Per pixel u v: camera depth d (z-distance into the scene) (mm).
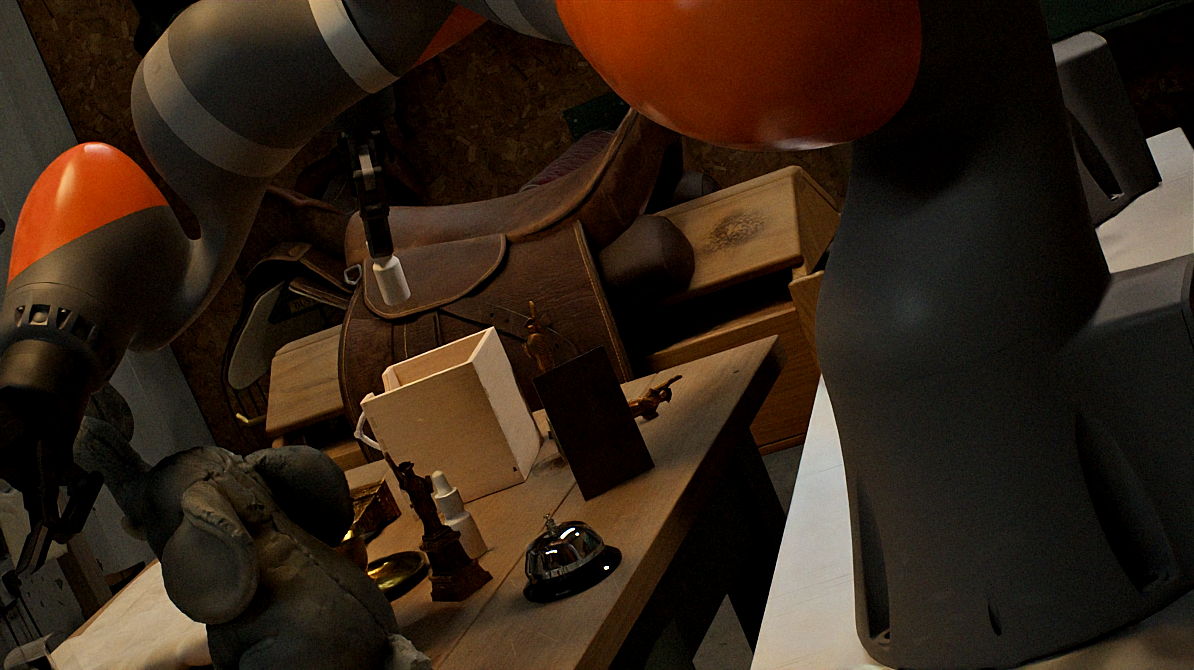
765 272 2214
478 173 4635
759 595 1977
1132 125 1791
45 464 1397
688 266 2232
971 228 1005
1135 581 1010
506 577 1632
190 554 1457
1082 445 1002
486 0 1187
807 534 1325
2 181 4595
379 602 1496
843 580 1222
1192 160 1835
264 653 1459
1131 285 1023
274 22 1371
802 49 934
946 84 1012
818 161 4384
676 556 1746
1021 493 1000
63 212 1480
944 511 1018
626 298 2226
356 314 2366
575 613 1478
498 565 1666
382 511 1931
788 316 2198
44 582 4319
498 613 1549
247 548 1418
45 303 1436
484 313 2261
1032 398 997
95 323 1447
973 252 1000
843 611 1175
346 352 2344
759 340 2023
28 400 1407
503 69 4528
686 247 2242
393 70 1395
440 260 2341
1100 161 1787
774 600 1238
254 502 1477
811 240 2251
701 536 1814
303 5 1380
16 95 4738
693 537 1795
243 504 1471
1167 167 1850
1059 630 996
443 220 2393
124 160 1533
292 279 4255
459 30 1385
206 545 1453
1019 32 1013
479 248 2315
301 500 1521
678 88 965
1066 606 995
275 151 1410
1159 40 4062
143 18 4181
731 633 3479
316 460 1519
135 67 4807
